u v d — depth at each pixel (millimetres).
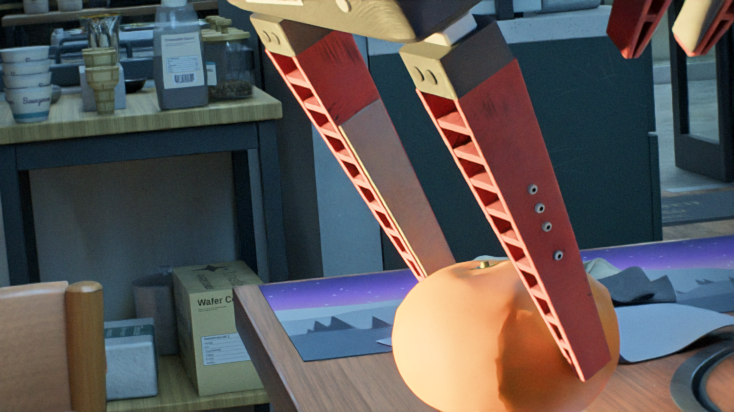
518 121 436
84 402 1364
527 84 2764
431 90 433
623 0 428
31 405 1353
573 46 2769
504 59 427
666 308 1192
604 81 2787
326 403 1086
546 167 446
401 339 504
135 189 3272
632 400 1038
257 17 514
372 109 520
